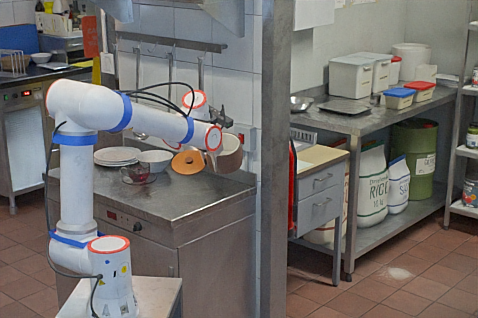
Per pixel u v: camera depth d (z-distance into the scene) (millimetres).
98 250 1940
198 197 2620
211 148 2173
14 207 4872
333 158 3519
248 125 2661
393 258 4191
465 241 4404
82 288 2190
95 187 2732
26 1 5135
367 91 4203
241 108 2679
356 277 3975
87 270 1979
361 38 4484
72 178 1976
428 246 4339
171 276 2514
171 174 2862
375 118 3747
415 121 4628
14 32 4972
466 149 4334
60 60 5024
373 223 4223
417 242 4395
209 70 2738
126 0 2942
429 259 4173
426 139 4468
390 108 3940
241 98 2665
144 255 2592
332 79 4217
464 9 4547
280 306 2914
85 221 2024
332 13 3931
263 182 2702
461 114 4750
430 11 4704
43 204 5061
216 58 2697
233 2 2487
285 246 2840
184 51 2803
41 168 4884
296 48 4014
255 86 2603
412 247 4333
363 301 3723
